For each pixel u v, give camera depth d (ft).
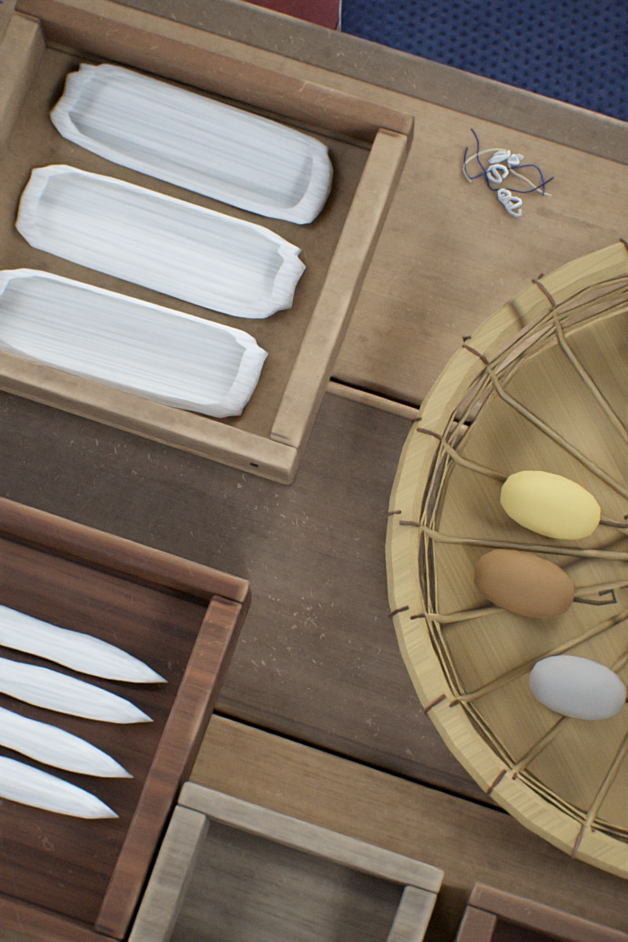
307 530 4.389
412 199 4.508
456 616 4.323
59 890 4.229
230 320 4.428
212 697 4.226
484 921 4.081
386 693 4.327
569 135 4.527
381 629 4.350
